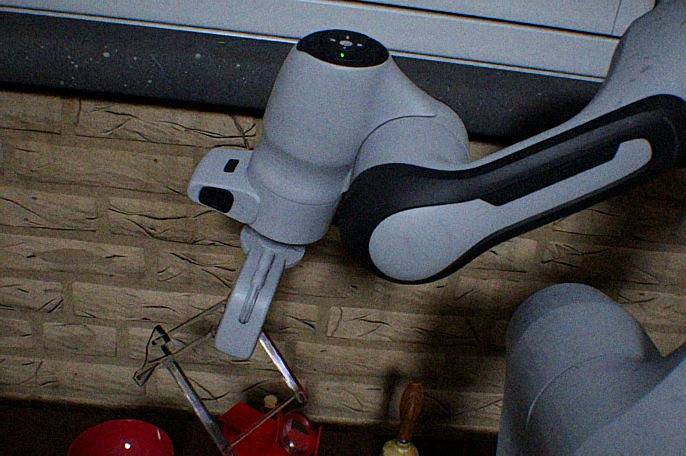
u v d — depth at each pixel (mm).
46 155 829
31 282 901
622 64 498
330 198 603
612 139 471
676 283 958
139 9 846
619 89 483
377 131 570
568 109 801
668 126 469
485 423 1048
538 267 937
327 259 914
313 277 922
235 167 632
